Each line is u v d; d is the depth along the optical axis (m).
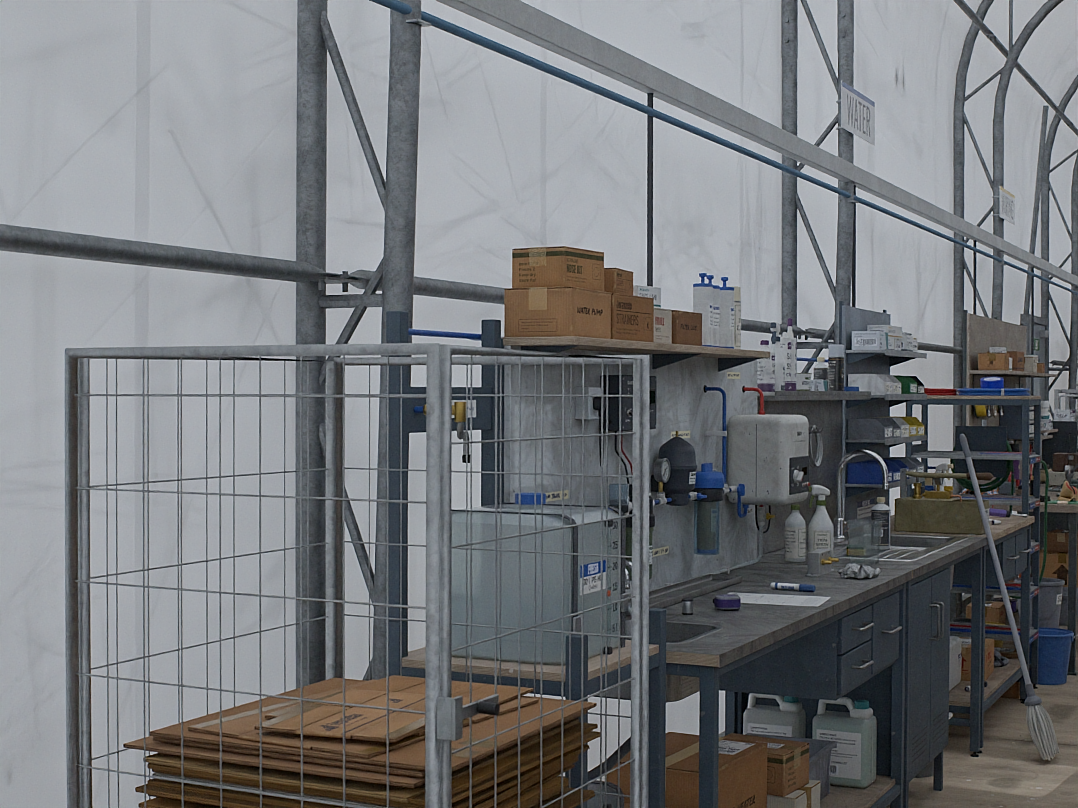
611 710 5.443
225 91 3.494
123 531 3.208
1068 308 15.423
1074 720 7.106
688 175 6.069
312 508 3.708
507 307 3.821
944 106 10.203
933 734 5.630
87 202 3.108
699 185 6.181
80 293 3.091
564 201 5.075
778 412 5.878
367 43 4.015
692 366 4.874
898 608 5.159
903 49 9.184
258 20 3.600
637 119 5.613
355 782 2.427
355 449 3.986
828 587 4.761
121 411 3.200
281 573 3.700
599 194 5.317
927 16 9.524
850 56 6.936
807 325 7.475
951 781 5.998
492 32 4.627
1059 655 7.960
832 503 6.543
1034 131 13.269
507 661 3.311
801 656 4.582
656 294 4.370
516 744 2.686
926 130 9.742
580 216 5.183
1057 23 12.130
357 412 3.990
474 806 2.511
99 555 3.144
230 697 3.527
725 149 6.435
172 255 3.148
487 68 4.596
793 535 5.474
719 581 4.886
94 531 3.131
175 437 3.353
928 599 5.528
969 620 8.321
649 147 4.901
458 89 4.442
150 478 3.286
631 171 5.562
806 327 7.463
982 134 11.381
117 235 3.191
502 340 3.791
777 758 4.398
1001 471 7.978
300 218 3.707
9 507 2.924
